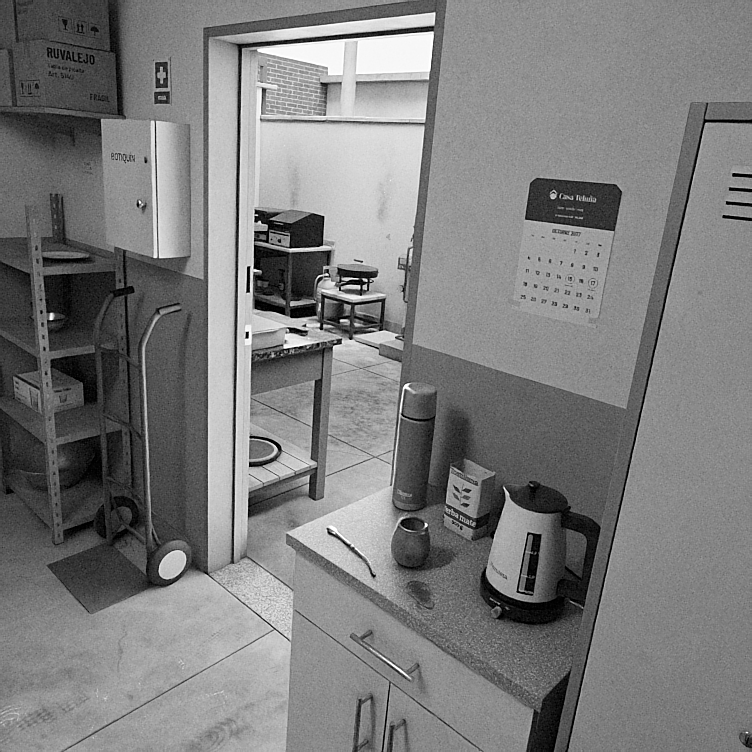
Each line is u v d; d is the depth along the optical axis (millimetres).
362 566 1394
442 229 1627
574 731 1058
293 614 1560
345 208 7068
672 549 896
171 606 2541
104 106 2478
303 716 1607
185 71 2246
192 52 2200
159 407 2789
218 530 2729
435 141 1596
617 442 1410
